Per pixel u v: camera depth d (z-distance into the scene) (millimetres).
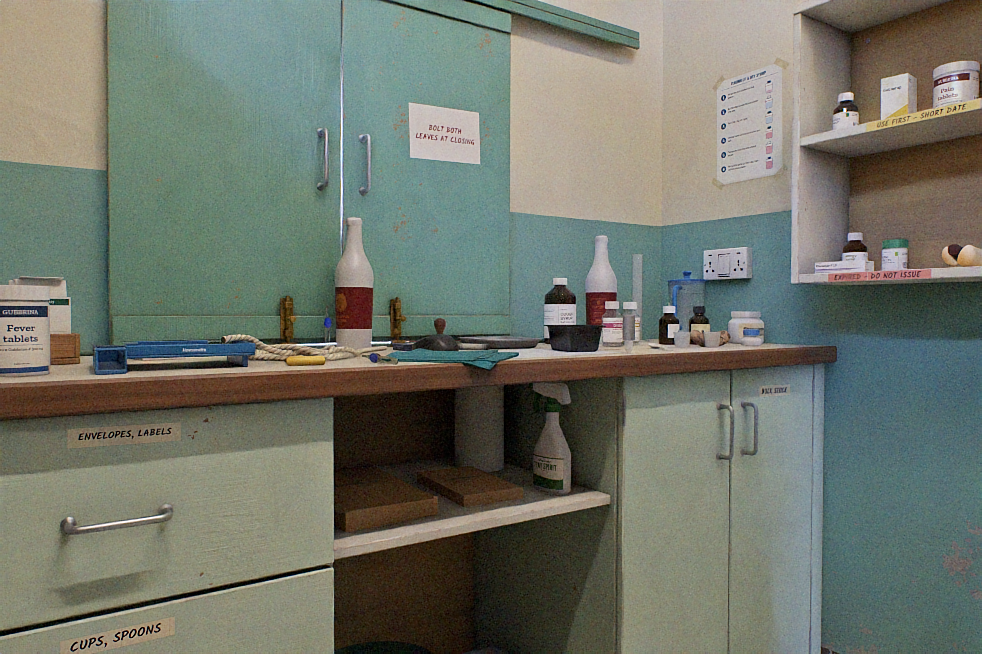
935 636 1579
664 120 2218
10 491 833
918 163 1592
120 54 1345
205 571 958
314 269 1565
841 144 1586
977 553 1508
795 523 1724
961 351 1531
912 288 1613
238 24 1465
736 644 1604
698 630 1529
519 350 1519
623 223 2139
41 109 1306
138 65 1362
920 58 1586
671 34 2192
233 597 979
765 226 1926
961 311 1530
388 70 1657
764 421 1647
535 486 1450
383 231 1657
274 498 1008
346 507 1196
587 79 2049
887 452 1662
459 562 1819
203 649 958
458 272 1774
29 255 1299
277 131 1514
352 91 1608
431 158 1725
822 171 1658
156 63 1380
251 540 991
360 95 1619
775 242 1901
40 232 1308
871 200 1680
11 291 887
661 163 2227
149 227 1378
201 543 954
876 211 1670
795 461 1719
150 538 919
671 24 2191
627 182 2146
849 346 1736
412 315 1704
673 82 2187
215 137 1444
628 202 2150
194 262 1425
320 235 1572
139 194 1367
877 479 1682
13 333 889
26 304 899
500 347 1586
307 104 1550
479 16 1786
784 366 1687
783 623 1704
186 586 944
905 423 1628
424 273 1720
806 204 1624
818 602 1788
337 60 1586
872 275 1471
